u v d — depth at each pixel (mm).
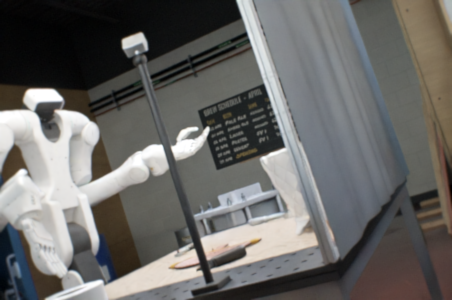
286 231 1514
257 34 893
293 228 1530
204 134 1892
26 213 1346
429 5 1647
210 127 7670
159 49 7928
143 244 8239
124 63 8172
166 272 1487
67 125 1976
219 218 2651
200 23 7651
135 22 8056
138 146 8165
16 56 7204
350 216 992
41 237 1321
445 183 4205
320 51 1252
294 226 1572
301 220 1338
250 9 895
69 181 1926
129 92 8053
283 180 1330
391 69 6700
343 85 1404
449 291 2908
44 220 1816
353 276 974
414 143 6650
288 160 1304
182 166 7900
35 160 1856
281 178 1328
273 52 893
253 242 1450
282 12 1035
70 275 1829
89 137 2096
